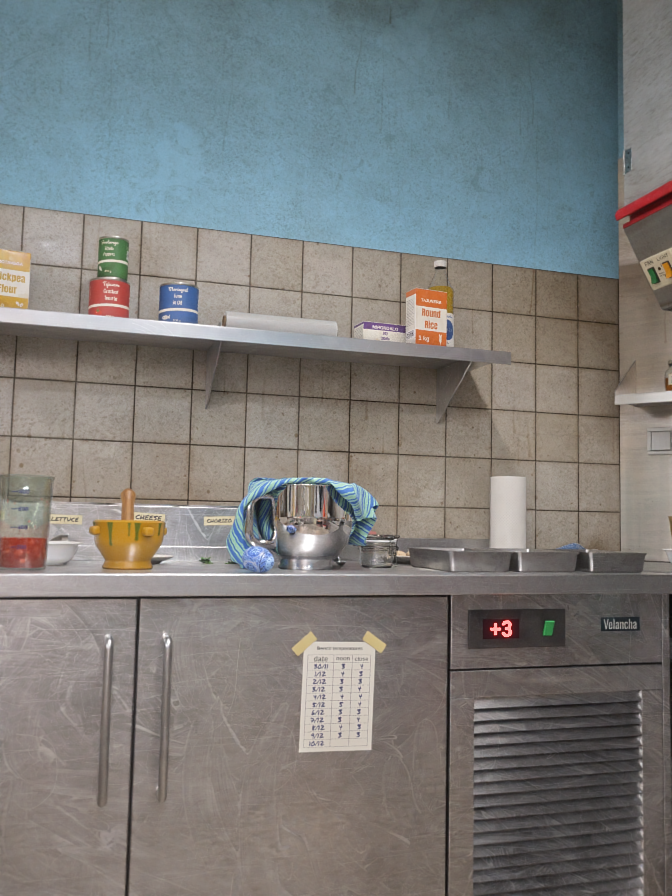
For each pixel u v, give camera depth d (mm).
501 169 2660
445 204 2592
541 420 2634
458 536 2520
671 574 1914
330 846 1658
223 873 1593
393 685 1722
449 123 2618
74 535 1979
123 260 2140
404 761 1716
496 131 2666
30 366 2197
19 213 2218
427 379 2529
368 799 1688
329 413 2430
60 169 2258
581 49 2785
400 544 2440
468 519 2534
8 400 2174
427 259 2560
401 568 1927
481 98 2659
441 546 2478
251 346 2262
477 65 2663
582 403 2683
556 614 1840
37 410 2194
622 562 1943
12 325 2072
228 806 1605
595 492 2672
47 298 2222
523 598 1824
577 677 1848
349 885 1663
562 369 2671
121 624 1573
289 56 2477
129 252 2295
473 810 1753
